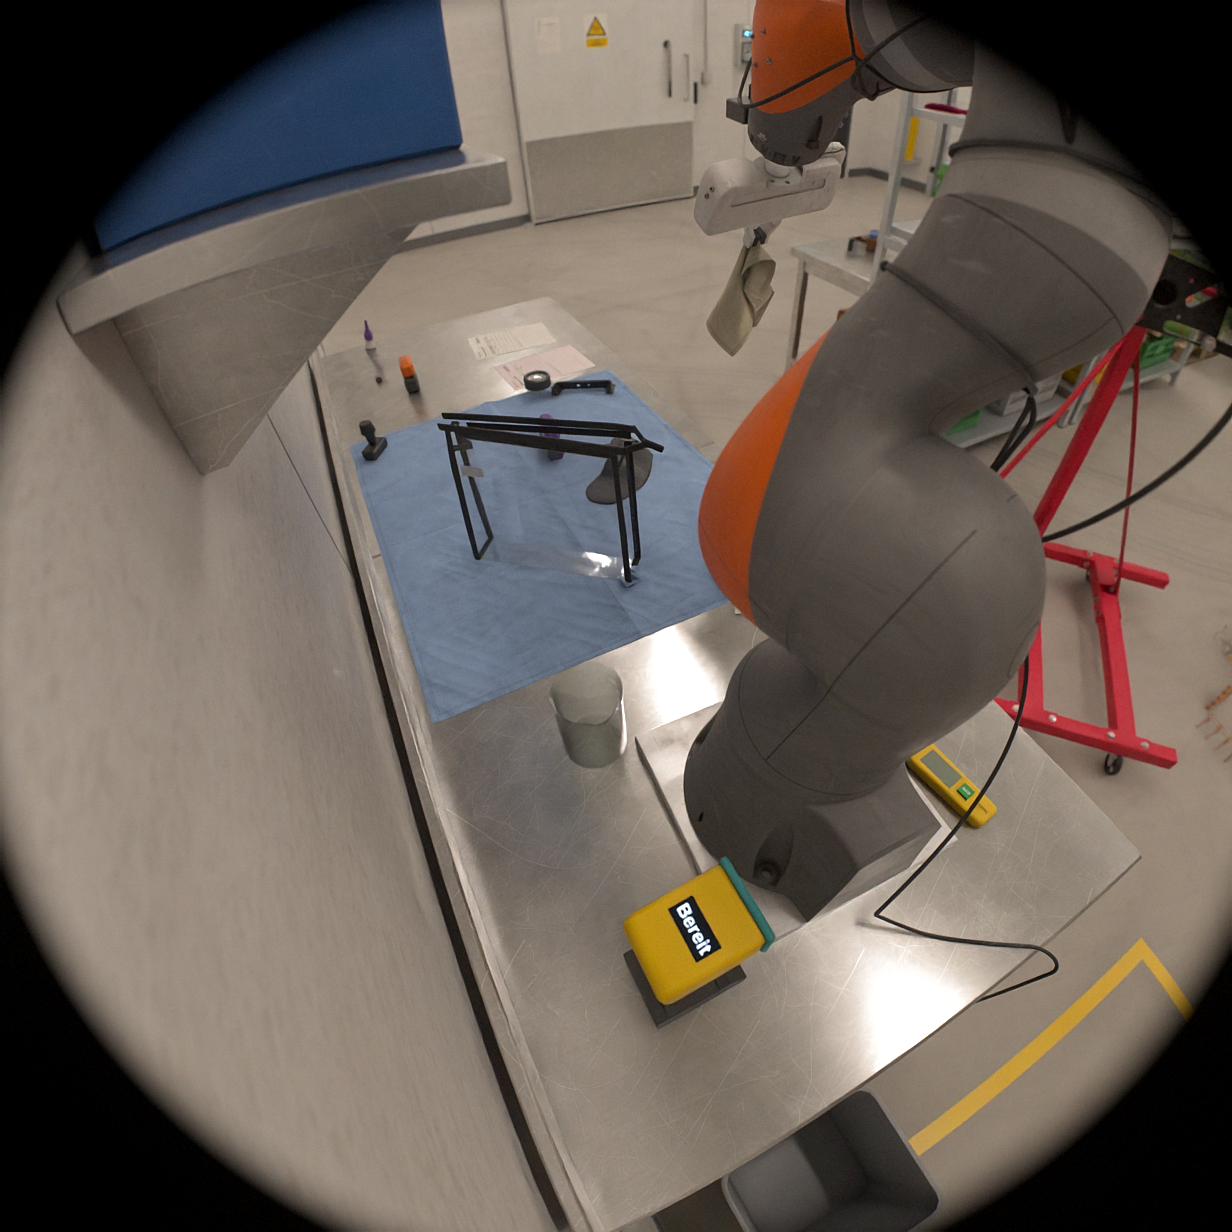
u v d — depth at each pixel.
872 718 0.375
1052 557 2.041
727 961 0.414
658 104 5.071
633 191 5.567
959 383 0.315
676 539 0.977
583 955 0.577
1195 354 3.345
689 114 5.247
